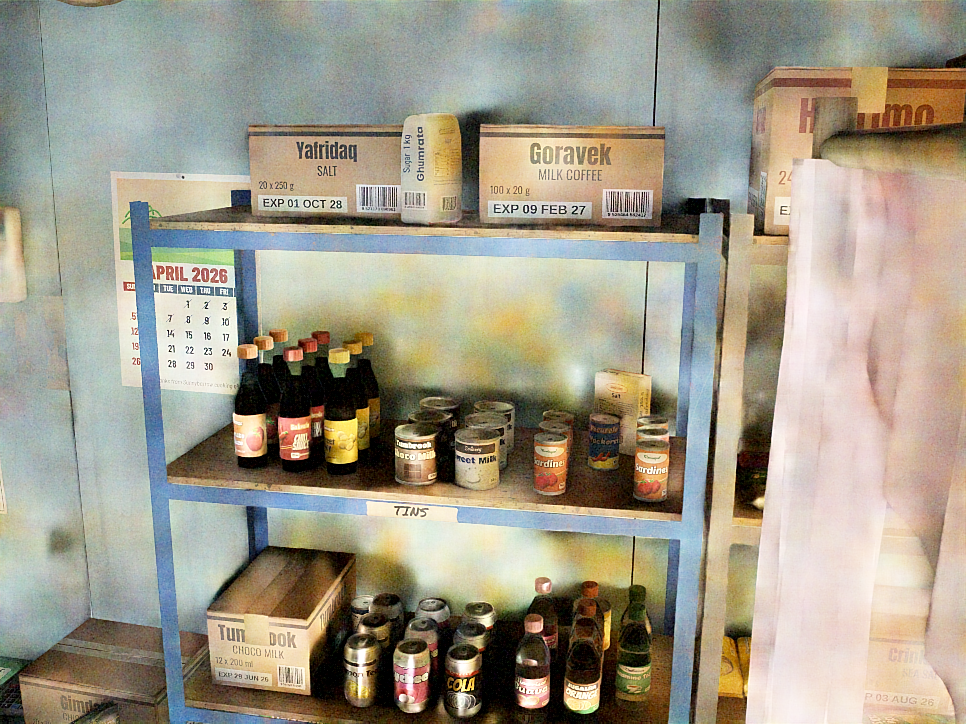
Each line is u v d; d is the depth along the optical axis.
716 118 1.661
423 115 1.373
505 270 1.787
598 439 1.578
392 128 1.463
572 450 1.691
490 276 1.794
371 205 1.499
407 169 1.392
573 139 1.410
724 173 1.680
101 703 1.785
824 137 0.530
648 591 1.879
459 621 1.919
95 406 2.002
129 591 2.091
